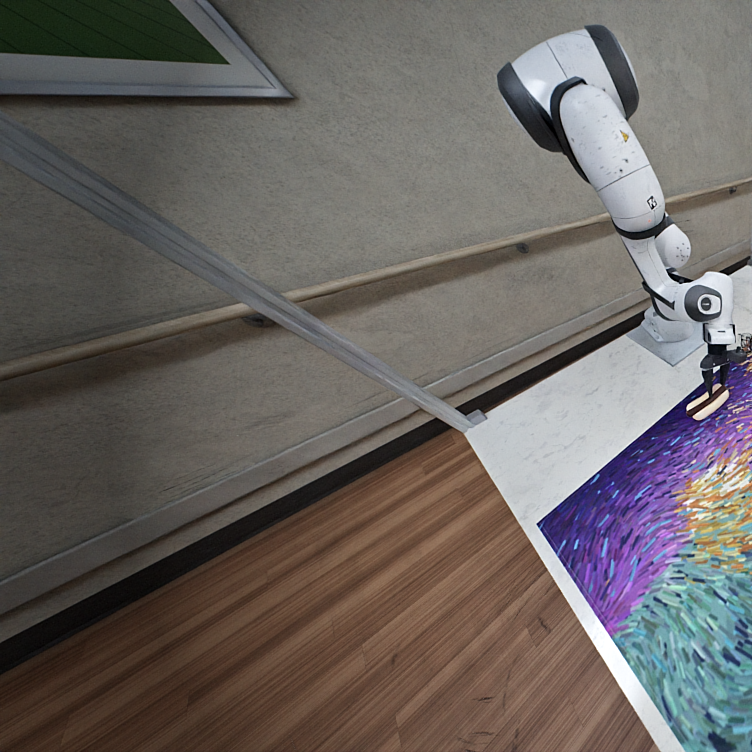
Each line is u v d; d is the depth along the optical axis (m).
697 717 0.382
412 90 0.927
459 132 1.047
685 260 0.717
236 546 1.100
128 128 0.658
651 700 0.393
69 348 0.693
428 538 1.132
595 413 0.743
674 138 1.709
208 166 0.744
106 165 0.659
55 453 0.766
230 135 0.747
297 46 0.758
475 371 1.454
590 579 0.488
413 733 0.789
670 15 1.389
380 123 0.911
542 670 0.880
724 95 1.834
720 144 1.996
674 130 1.685
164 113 0.678
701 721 0.380
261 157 0.791
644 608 0.462
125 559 0.929
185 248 0.338
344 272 0.996
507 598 1.003
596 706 0.831
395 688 0.848
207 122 0.718
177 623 0.940
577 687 0.856
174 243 0.335
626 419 0.731
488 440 0.679
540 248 1.434
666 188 1.829
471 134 1.072
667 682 0.405
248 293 0.387
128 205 0.305
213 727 0.790
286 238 0.879
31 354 0.690
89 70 0.603
